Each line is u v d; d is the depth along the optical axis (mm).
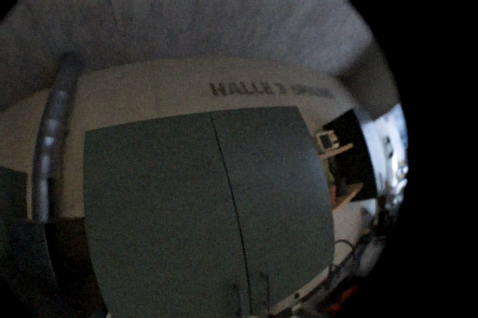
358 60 821
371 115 1034
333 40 721
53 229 371
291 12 599
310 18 590
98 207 330
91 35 665
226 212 345
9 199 446
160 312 240
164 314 238
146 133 408
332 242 304
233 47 991
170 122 424
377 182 394
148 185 359
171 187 361
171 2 594
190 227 329
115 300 242
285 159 405
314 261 286
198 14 696
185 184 365
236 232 328
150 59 1003
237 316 234
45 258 285
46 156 506
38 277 243
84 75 941
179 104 868
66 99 670
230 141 414
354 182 609
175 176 371
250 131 430
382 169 433
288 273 280
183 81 939
